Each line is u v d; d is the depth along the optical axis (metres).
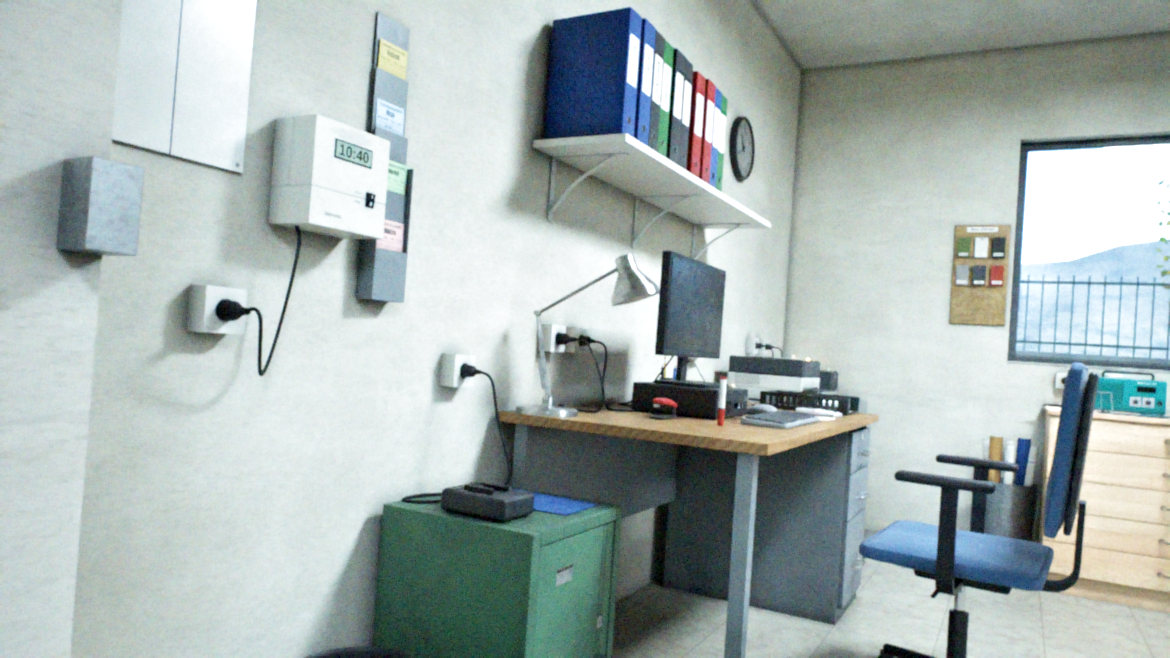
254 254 1.460
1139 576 3.279
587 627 1.790
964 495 4.242
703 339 2.582
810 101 4.740
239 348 1.443
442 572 1.664
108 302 1.232
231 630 1.461
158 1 1.268
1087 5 3.697
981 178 4.276
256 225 1.461
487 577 1.609
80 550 1.215
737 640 1.824
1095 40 4.055
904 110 4.482
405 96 1.769
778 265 4.559
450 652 1.644
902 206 4.462
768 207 4.322
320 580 1.644
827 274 4.643
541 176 2.302
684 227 3.281
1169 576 3.231
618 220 2.749
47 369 0.516
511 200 2.175
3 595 0.501
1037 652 2.676
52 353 0.518
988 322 4.214
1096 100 4.040
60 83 0.514
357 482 1.721
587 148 2.210
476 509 1.667
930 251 4.381
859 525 3.052
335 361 1.647
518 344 2.244
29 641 0.515
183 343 1.346
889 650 2.398
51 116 0.510
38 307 0.509
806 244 4.710
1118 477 3.330
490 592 1.604
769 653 2.495
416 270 1.851
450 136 1.933
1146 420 3.283
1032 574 1.911
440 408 1.956
